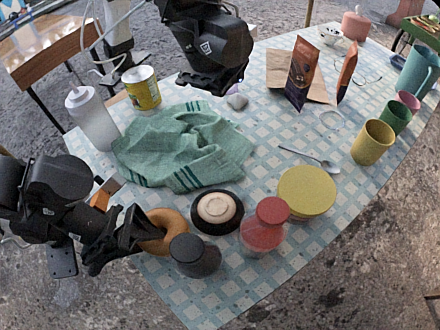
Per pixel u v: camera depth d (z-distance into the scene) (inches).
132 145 20.09
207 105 23.00
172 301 14.37
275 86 23.96
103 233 11.36
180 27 11.45
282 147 20.12
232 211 16.37
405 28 50.94
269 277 14.99
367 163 18.41
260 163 19.54
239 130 21.34
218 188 18.58
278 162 19.51
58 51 37.29
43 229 12.57
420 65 18.08
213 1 10.62
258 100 23.23
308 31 31.73
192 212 16.91
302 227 16.67
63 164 9.04
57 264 15.19
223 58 11.00
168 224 15.80
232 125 21.35
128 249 10.87
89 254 11.18
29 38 40.84
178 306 14.18
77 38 38.63
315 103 22.89
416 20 55.13
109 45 21.86
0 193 8.06
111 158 20.48
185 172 18.03
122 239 11.01
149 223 14.92
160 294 14.63
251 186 18.54
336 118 21.80
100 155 20.72
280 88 22.99
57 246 15.96
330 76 25.30
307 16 54.95
